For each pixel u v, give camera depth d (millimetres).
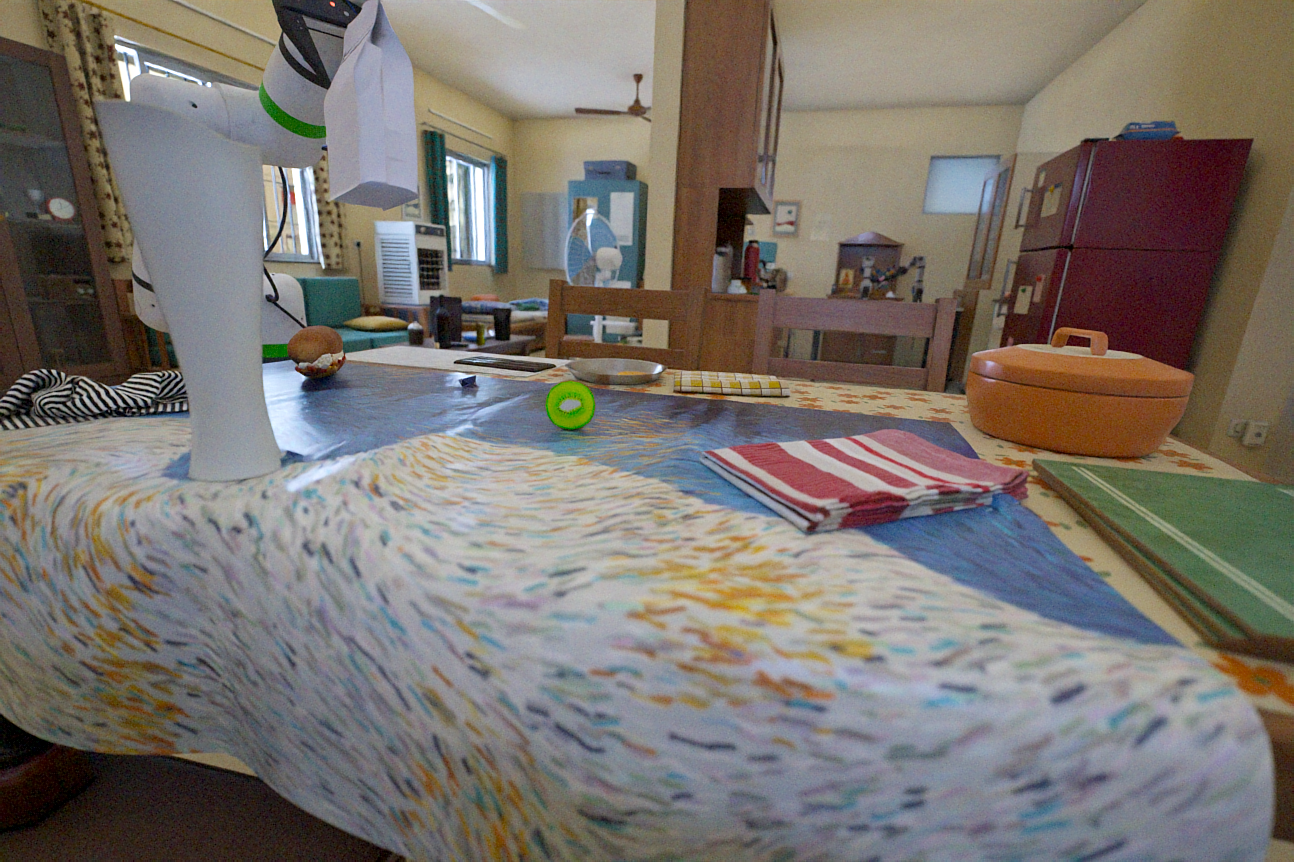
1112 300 2791
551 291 1529
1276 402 2537
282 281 1316
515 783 323
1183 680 254
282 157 1080
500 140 7025
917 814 263
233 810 503
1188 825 235
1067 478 486
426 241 4866
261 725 396
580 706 300
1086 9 3800
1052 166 2991
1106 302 2800
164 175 376
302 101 992
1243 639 278
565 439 598
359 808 373
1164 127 2633
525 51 4952
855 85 5443
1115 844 243
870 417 757
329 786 378
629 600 305
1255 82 2622
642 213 6757
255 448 455
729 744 283
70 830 480
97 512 400
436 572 332
